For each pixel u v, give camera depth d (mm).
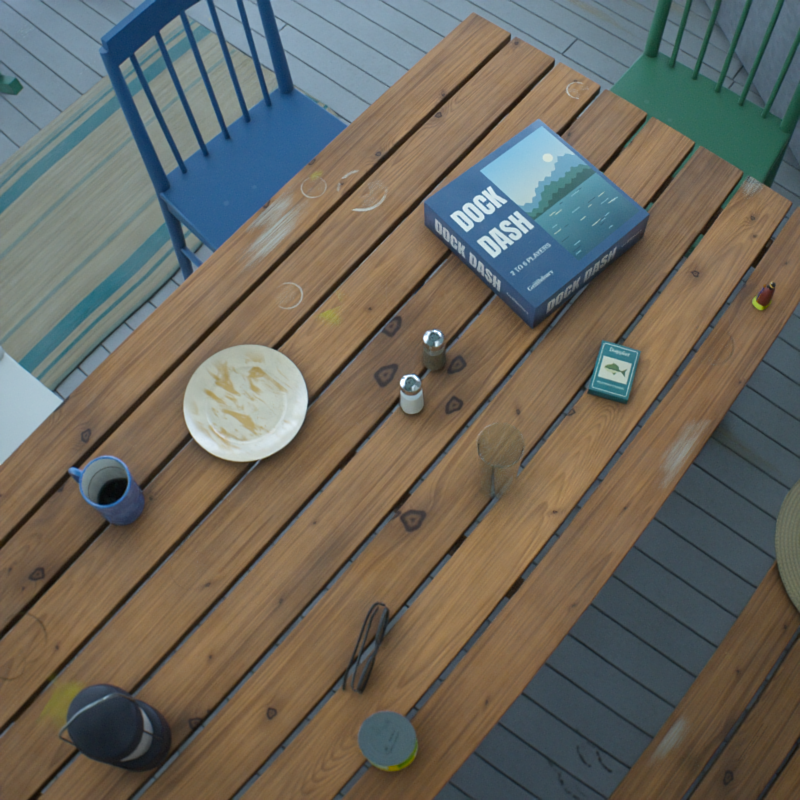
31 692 1347
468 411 1625
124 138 2850
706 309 1730
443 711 1365
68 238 2663
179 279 2610
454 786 1948
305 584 1466
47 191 2747
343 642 1419
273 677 1386
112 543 1488
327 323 1707
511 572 1482
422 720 1357
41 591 1445
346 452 1584
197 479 1552
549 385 1651
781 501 2300
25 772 1276
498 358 1677
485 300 1741
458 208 1751
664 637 2128
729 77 3014
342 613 1443
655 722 2021
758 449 2373
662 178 1878
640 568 2217
